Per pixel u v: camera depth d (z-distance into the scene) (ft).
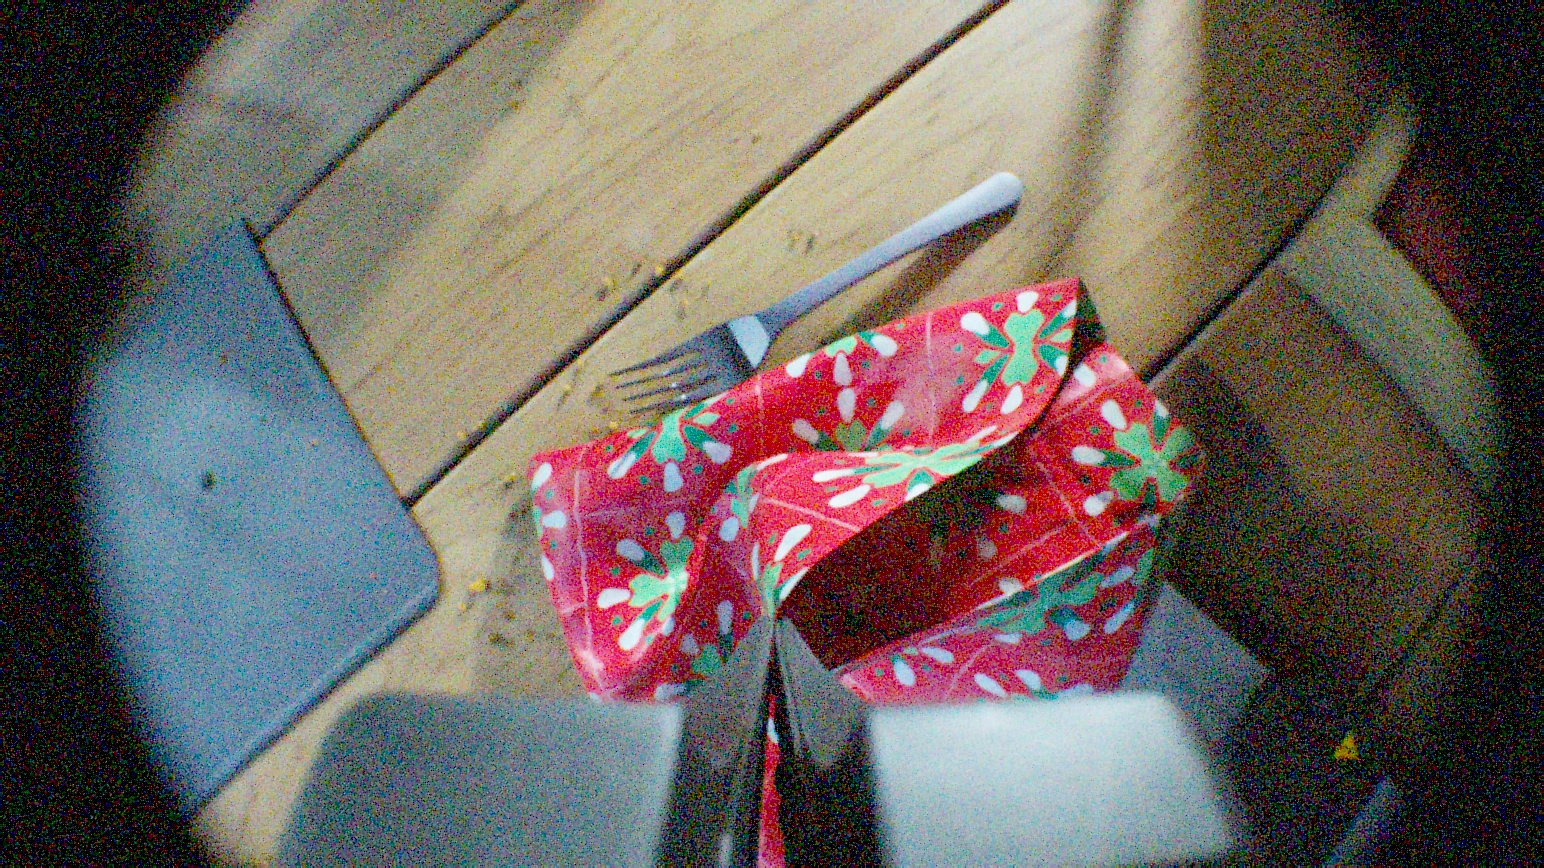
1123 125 0.875
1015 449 0.835
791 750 0.265
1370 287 0.725
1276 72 0.867
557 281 0.912
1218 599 0.798
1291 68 0.866
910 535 0.833
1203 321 0.895
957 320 0.757
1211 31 0.881
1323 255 0.753
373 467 0.897
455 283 0.924
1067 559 0.799
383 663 0.872
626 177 0.921
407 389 0.912
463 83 0.963
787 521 0.541
